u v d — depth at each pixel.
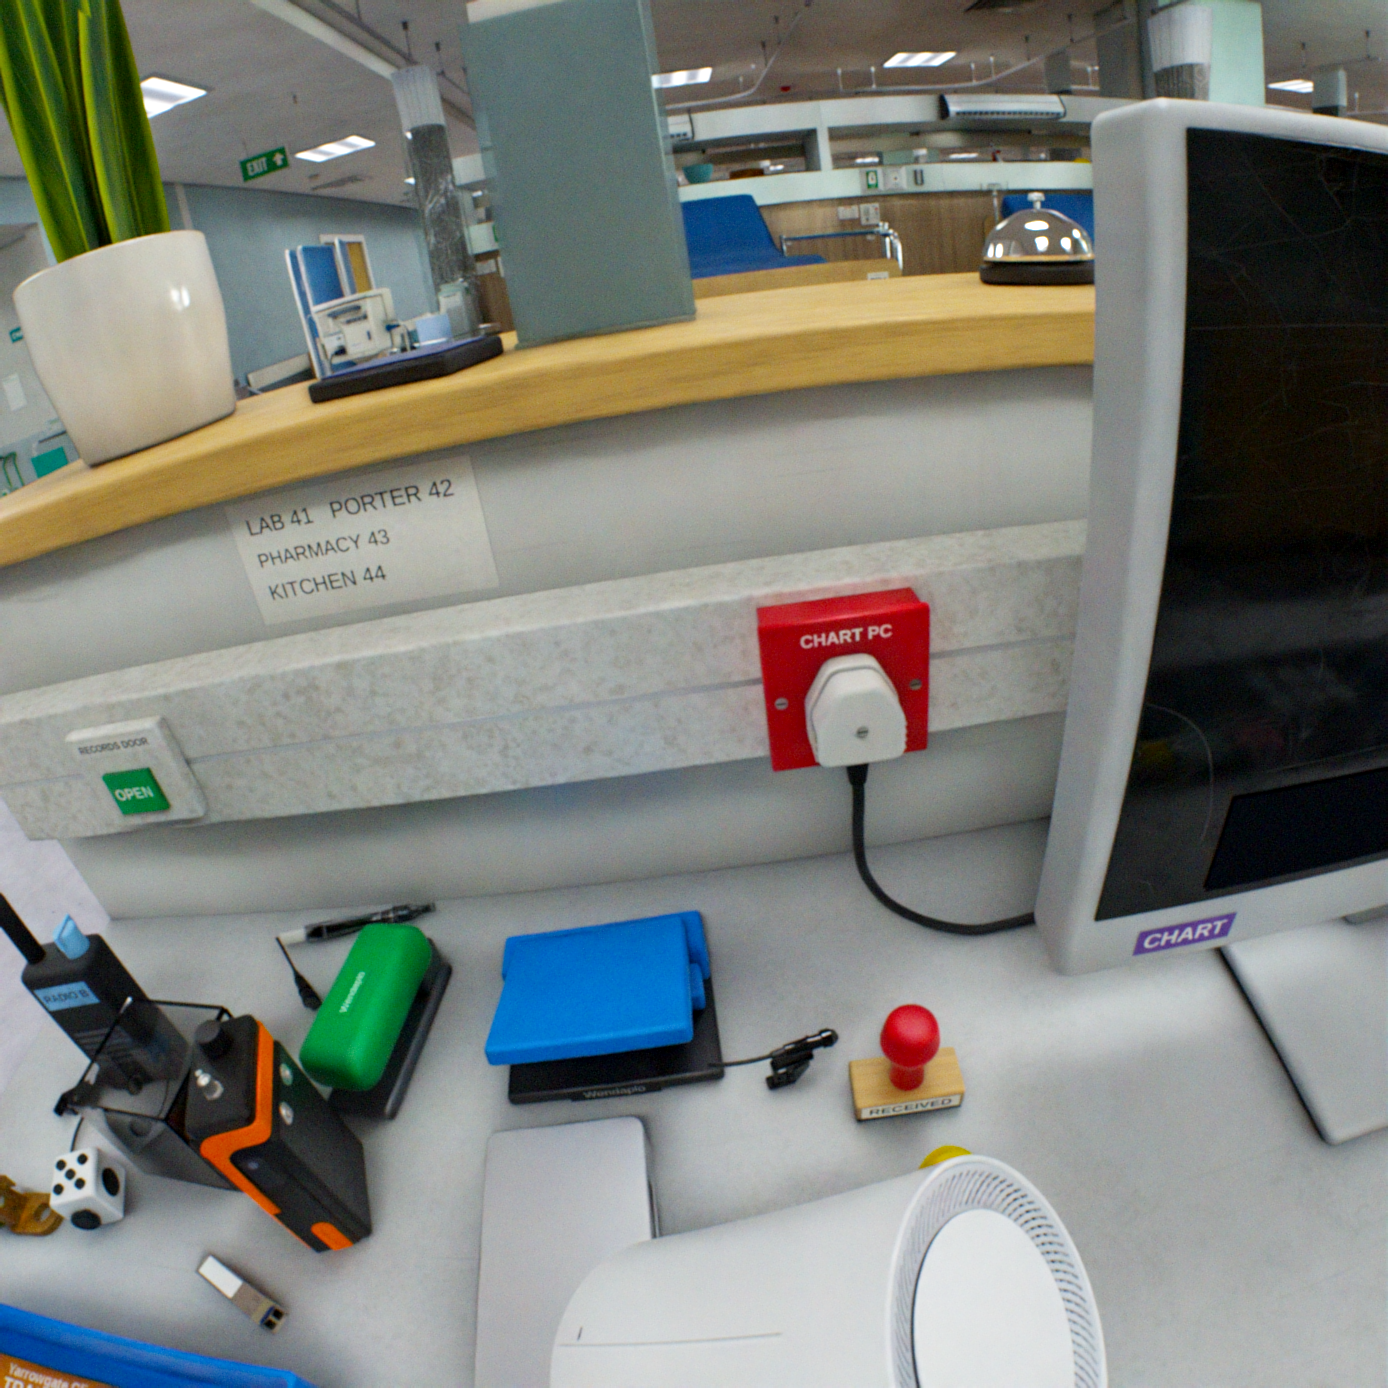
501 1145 0.348
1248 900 0.292
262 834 0.515
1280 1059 0.330
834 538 0.420
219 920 0.550
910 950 0.450
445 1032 0.444
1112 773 0.258
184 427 0.465
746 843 0.527
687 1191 0.343
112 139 0.391
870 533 0.419
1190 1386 0.217
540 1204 0.319
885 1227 0.169
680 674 0.408
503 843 0.522
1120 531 0.224
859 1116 0.357
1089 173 3.934
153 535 0.401
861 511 0.412
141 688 0.409
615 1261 0.247
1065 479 0.403
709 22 4.273
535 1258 0.296
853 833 0.412
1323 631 0.223
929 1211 0.178
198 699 0.406
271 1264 0.317
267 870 0.533
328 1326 0.290
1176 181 0.160
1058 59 4.515
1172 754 0.250
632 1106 0.389
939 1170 0.186
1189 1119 0.319
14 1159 0.362
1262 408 0.188
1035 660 0.410
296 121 4.199
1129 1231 0.282
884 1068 0.367
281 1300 0.301
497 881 0.540
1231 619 0.223
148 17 2.062
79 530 0.375
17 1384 0.238
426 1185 0.357
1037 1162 0.323
